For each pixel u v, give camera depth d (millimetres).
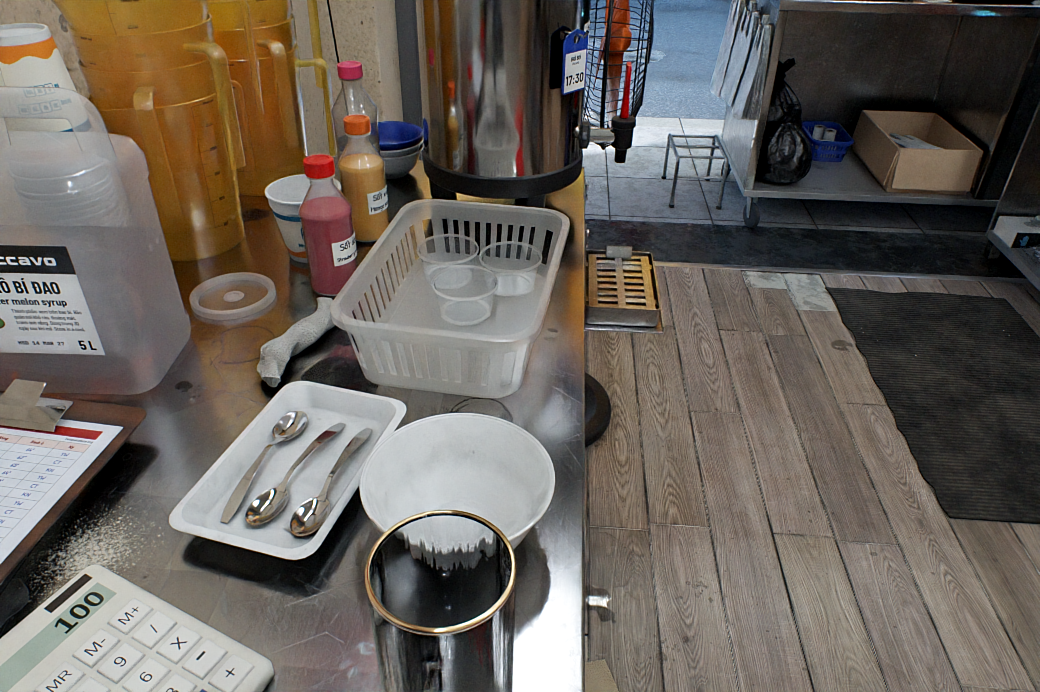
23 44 726
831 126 3211
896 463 1848
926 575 1572
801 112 3015
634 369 2162
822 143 3010
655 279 1231
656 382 2106
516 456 632
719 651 1422
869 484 1788
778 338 2294
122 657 502
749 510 1716
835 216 3018
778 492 1763
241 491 635
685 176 2996
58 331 712
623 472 1812
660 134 3796
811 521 1690
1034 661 1412
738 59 2787
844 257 2731
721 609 1498
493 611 402
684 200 3131
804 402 2040
